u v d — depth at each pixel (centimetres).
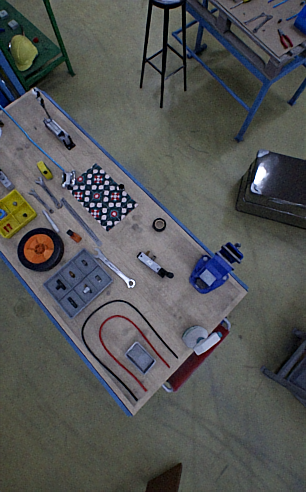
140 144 213.2
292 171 166.1
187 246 98.0
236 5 154.4
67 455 154.0
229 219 194.5
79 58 239.3
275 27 150.2
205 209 196.8
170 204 198.2
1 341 171.9
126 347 88.3
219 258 83.9
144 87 229.6
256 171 166.3
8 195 101.4
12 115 115.2
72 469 152.1
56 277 94.8
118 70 235.1
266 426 157.3
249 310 176.2
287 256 186.3
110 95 227.4
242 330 172.6
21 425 158.4
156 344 88.5
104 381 85.6
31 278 95.1
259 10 154.0
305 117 219.3
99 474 151.3
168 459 153.0
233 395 162.0
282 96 225.6
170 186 202.4
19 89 160.8
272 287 180.3
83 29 249.1
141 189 104.7
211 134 215.4
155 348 88.1
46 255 94.0
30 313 176.7
